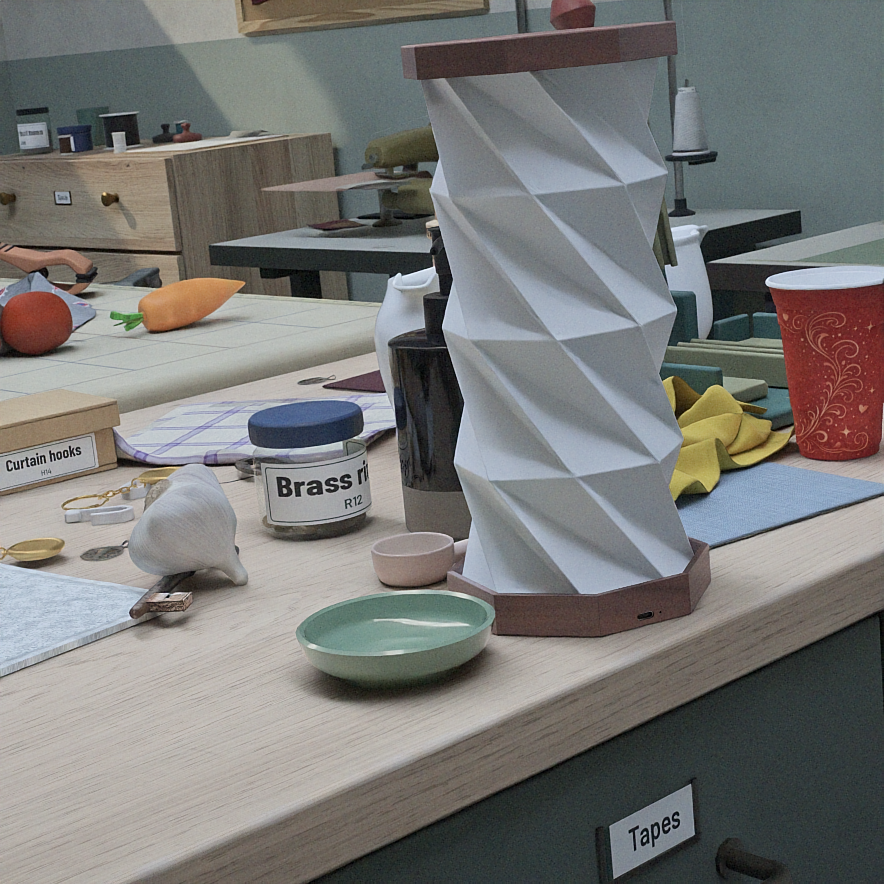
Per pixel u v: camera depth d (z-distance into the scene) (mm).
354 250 3380
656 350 899
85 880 663
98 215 4254
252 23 4442
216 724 803
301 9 4311
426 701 807
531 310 852
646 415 888
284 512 1077
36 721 828
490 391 887
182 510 965
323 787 726
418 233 3545
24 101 5284
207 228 4107
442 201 880
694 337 1430
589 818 843
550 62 815
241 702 827
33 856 688
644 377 878
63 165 4315
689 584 884
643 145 862
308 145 4274
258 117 4531
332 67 4294
